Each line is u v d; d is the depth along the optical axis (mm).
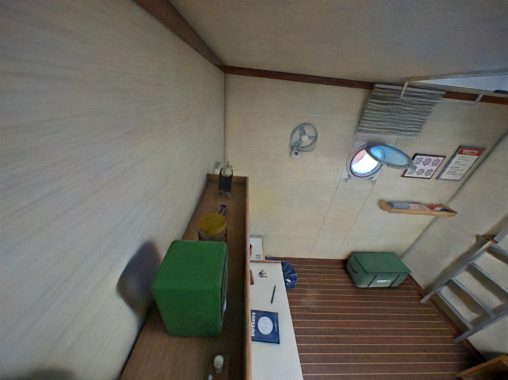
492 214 1503
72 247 172
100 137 197
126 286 262
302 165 1558
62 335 168
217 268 253
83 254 185
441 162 1564
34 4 130
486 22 288
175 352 286
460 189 1733
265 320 991
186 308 251
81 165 176
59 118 153
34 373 146
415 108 1251
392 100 1234
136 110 259
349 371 1393
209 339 305
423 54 489
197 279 236
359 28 363
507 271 1400
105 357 228
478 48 403
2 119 117
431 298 1926
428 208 1739
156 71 308
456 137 1460
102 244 210
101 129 198
